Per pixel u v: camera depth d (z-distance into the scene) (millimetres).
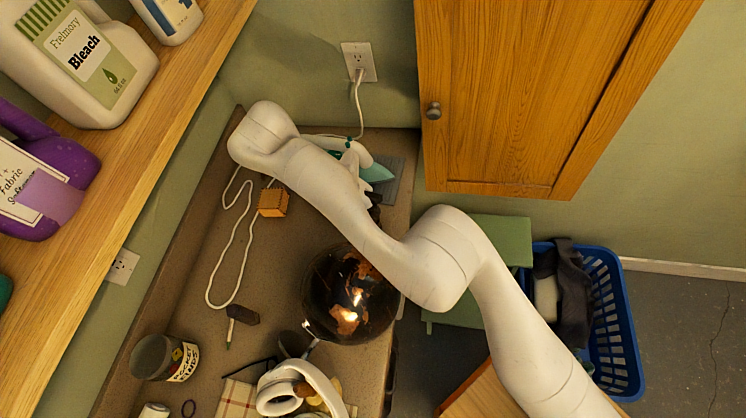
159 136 487
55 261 408
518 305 397
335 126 1048
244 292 831
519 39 550
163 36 579
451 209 397
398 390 1464
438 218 389
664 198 1061
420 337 1554
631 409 1294
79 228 427
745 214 1053
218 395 724
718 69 669
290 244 874
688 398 1279
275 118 489
